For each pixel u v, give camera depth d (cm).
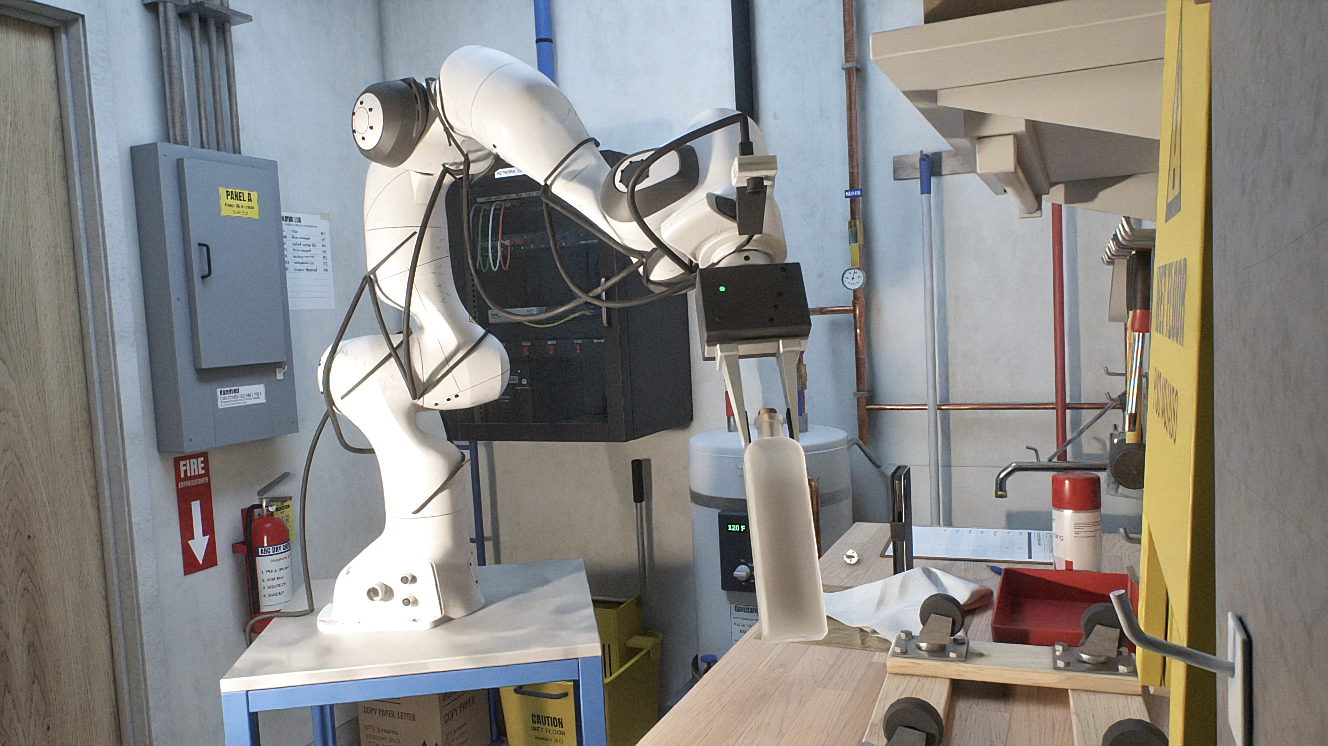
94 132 217.4
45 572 214.0
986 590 133.5
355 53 297.2
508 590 139.9
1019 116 80.4
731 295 88.0
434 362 126.4
